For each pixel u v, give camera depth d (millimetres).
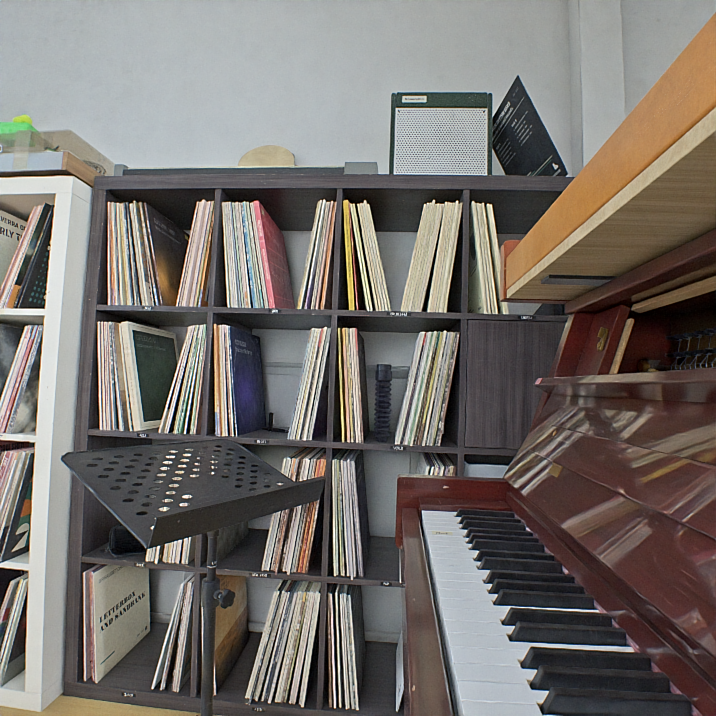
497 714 306
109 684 1334
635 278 646
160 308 1385
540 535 665
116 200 1479
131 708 1298
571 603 467
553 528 630
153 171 1452
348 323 1514
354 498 1332
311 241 1373
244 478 1120
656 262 592
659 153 383
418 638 421
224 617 1424
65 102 1913
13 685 1281
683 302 757
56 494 1320
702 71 323
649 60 1749
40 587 1274
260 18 1874
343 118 1820
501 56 1792
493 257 1356
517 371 1302
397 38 1826
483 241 1349
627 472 470
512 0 1804
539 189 1327
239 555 1433
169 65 1889
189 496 1361
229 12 1886
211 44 1882
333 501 1323
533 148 1408
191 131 1862
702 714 297
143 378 1446
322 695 1280
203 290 1404
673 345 859
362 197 1433
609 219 491
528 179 1331
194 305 1396
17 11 1962
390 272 1767
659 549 381
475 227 1337
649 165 403
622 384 533
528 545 631
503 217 1551
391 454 1709
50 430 1301
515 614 431
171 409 1375
